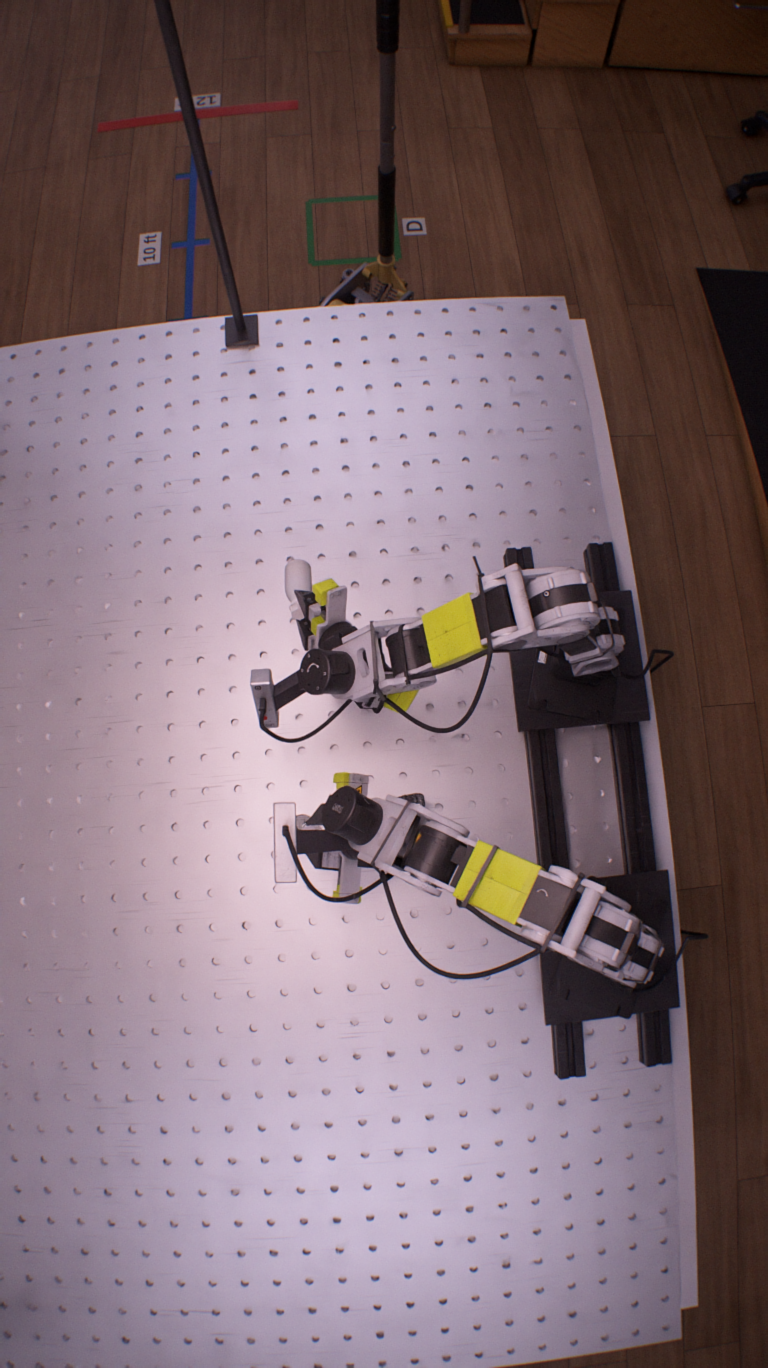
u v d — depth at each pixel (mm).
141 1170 1161
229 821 1268
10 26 2652
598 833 1258
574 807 1266
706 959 1961
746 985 1945
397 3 1325
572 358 1423
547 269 2360
